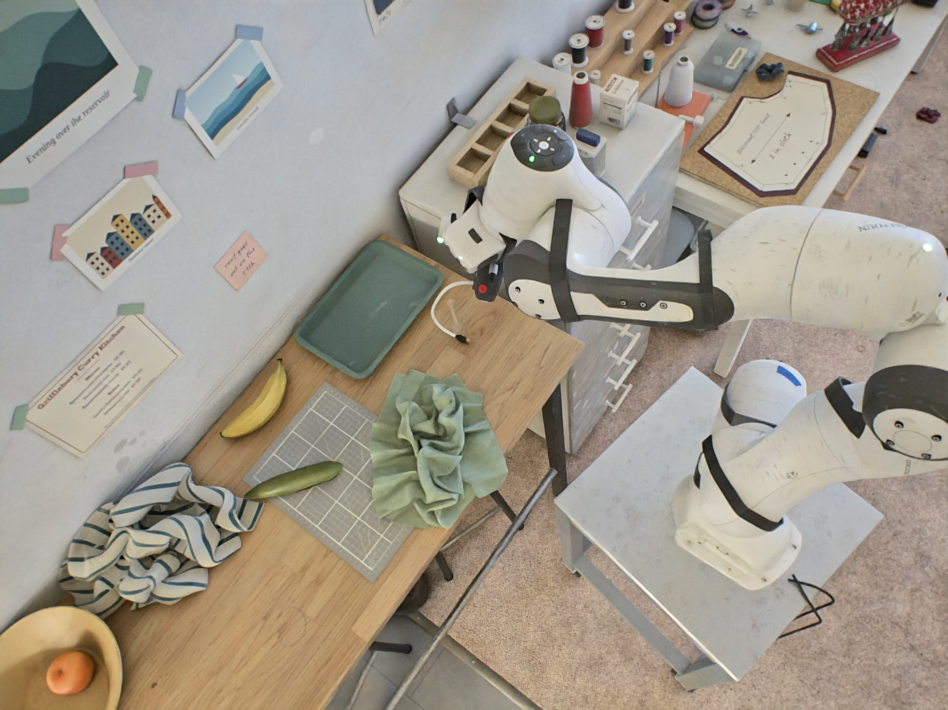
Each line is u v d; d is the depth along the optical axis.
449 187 1.315
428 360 1.246
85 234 0.864
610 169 1.279
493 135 1.345
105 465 1.087
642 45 1.633
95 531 1.139
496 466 1.144
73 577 1.144
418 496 1.105
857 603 1.789
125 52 0.794
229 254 1.080
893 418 0.618
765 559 1.148
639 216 1.350
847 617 1.778
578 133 1.197
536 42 1.511
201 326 1.109
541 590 1.913
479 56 1.364
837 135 1.499
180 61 0.856
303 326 1.281
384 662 1.890
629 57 1.622
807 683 1.728
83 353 0.950
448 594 1.943
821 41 1.636
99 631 1.069
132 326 0.995
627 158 1.284
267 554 1.134
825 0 1.685
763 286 0.660
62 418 0.975
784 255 0.644
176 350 1.087
